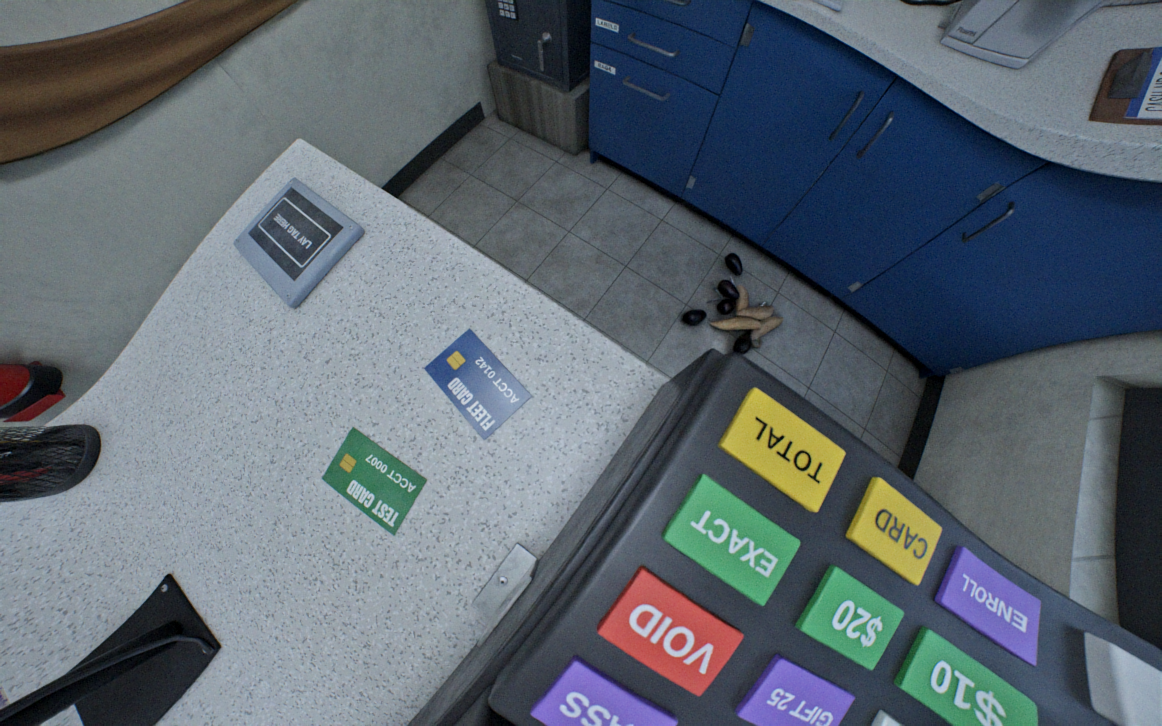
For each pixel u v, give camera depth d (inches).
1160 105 17.25
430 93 50.17
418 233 12.32
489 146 61.21
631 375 10.75
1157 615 18.21
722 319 51.11
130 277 27.67
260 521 9.55
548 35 41.48
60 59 19.32
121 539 9.13
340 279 11.87
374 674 8.34
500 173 59.27
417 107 50.03
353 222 12.02
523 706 4.07
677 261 53.86
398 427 10.40
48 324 24.45
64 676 6.64
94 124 20.94
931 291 35.26
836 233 39.50
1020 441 26.57
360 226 12.05
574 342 11.07
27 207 21.18
